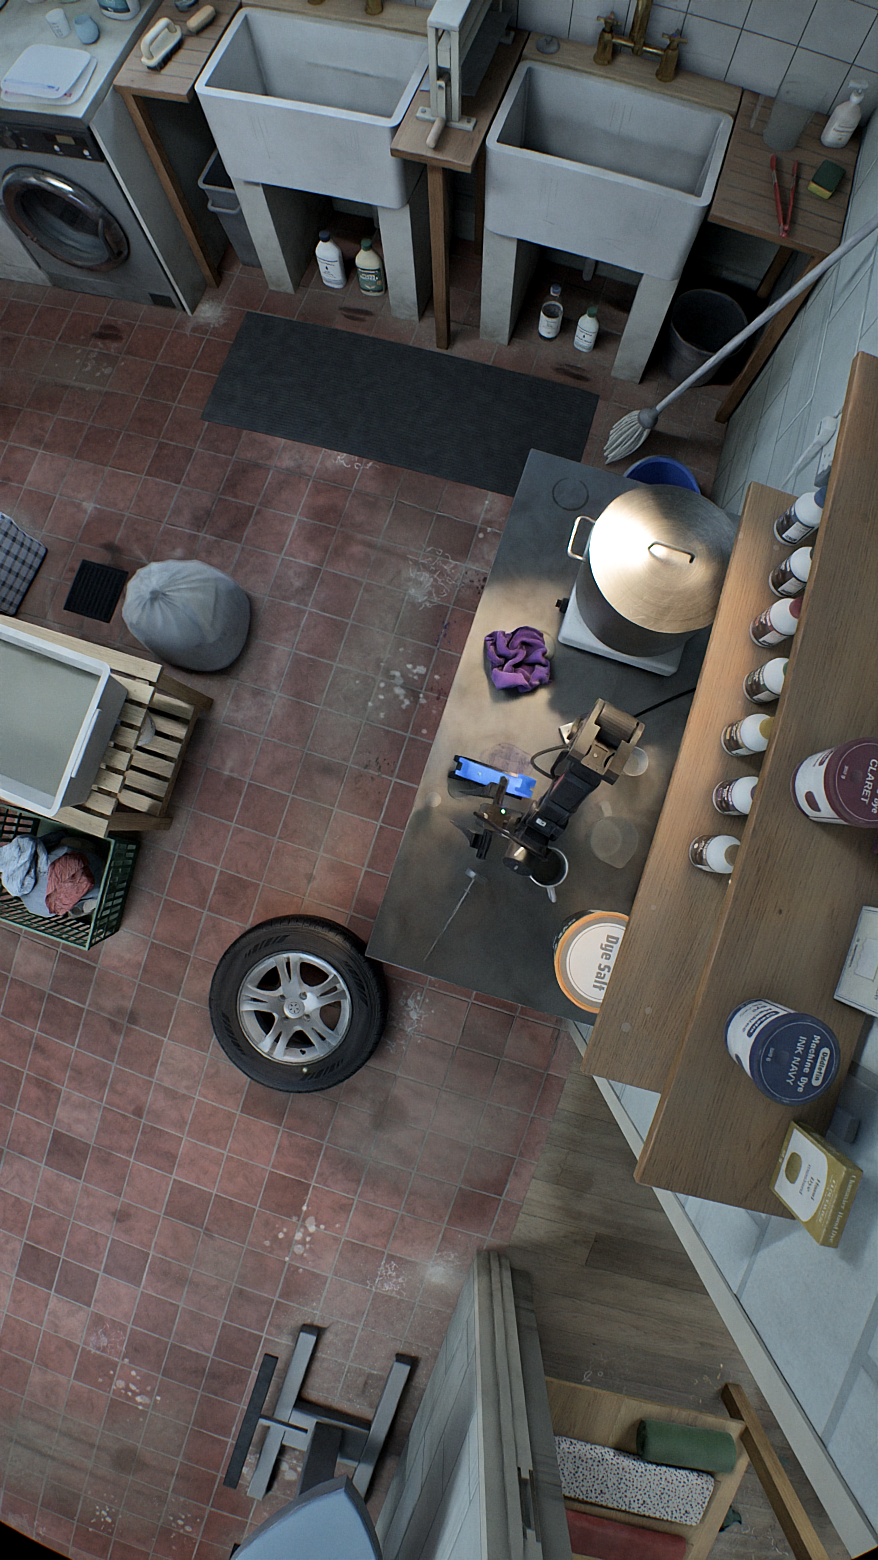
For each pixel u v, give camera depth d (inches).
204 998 91.95
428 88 63.54
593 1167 89.68
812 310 69.43
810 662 29.50
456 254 102.15
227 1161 89.86
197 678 96.01
